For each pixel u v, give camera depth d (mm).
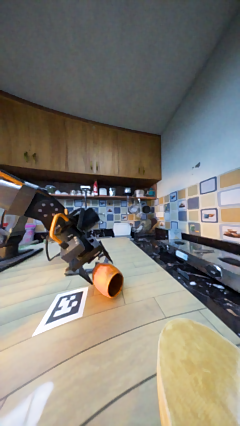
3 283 373
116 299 267
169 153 1449
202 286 477
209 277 545
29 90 1176
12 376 170
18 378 167
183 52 958
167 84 1108
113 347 180
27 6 833
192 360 131
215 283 502
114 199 1824
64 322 221
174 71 1038
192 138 1086
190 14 845
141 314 228
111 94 1155
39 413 143
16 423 142
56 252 649
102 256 528
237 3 856
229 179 773
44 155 1268
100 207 1796
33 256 601
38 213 196
